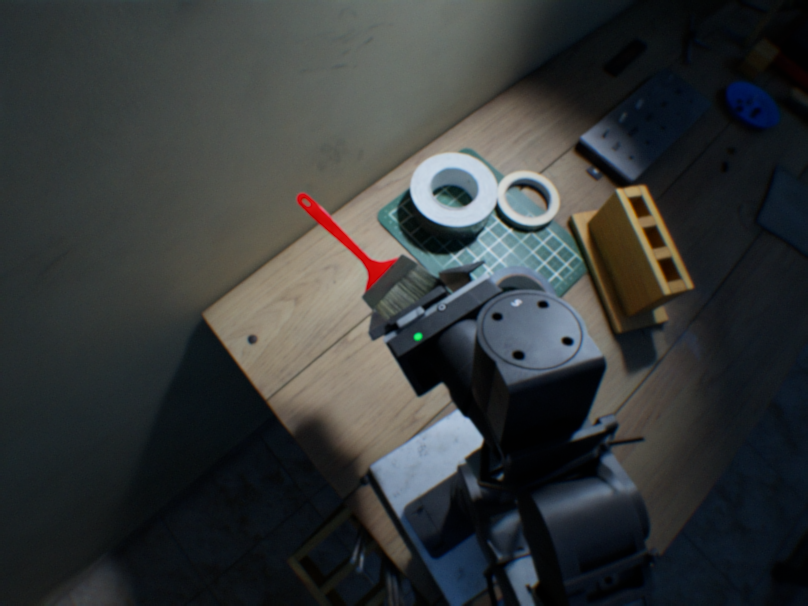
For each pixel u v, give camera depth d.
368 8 0.424
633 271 0.576
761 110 0.770
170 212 0.446
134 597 1.229
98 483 0.808
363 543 0.512
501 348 0.220
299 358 0.608
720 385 0.593
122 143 0.346
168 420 0.833
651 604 0.203
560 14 0.710
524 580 0.349
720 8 0.909
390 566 0.575
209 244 0.533
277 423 1.435
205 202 0.473
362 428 0.574
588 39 0.847
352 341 0.617
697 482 0.545
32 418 0.515
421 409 0.583
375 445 0.566
